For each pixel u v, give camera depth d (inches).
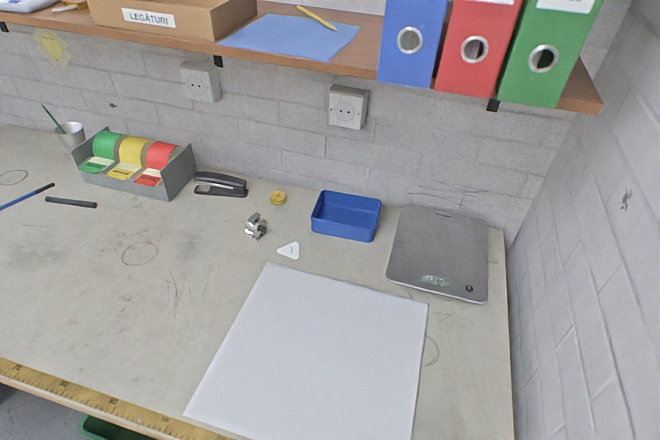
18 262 35.26
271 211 41.74
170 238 38.22
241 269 35.72
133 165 42.62
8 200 41.31
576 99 22.35
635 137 23.50
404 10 20.31
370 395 27.58
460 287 33.96
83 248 36.80
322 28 29.78
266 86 40.56
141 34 27.46
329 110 38.29
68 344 29.65
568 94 22.81
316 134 42.51
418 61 21.70
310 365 29.04
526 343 33.27
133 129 49.62
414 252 36.81
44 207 40.74
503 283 35.77
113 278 34.38
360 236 38.32
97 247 36.97
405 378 28.62
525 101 21.45
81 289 33.39
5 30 45.22
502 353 30.58
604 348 21.72
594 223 26.14
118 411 26.19
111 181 42.33
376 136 40.63
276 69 39.06
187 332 30.80
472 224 40.04
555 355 27.42
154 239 38.03
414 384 28.33
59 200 40.84
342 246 38.37
